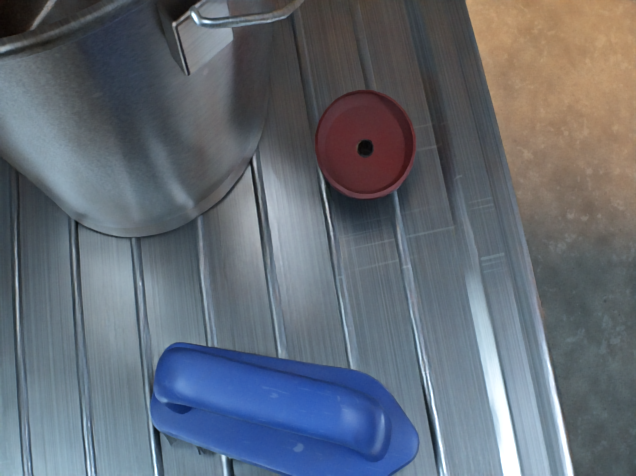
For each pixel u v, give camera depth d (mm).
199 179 476
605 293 1436
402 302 511
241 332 506
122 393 495
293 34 575
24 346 505
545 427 477
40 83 305
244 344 504
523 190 1503
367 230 526
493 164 531
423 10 572
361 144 526
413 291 510
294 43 572
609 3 1638
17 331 505
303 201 534
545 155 1525
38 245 527
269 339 505
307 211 531
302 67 563
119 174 415
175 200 482
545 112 1555
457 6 571
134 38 304
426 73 559
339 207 532
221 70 386
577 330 1415
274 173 540
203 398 408
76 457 482
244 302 512
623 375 1386
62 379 498
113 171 409
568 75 1581
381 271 518
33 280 519
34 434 486
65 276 520
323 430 403
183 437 449
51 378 498
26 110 326
